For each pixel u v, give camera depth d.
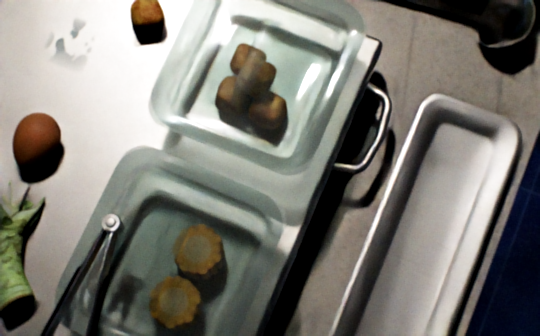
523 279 1.751
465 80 0.989
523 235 1.772
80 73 0.934
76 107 0.925
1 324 0.872
